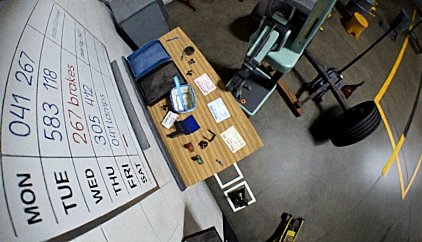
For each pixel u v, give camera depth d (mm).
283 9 1357
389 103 1033
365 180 1050
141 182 522
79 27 649
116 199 359
